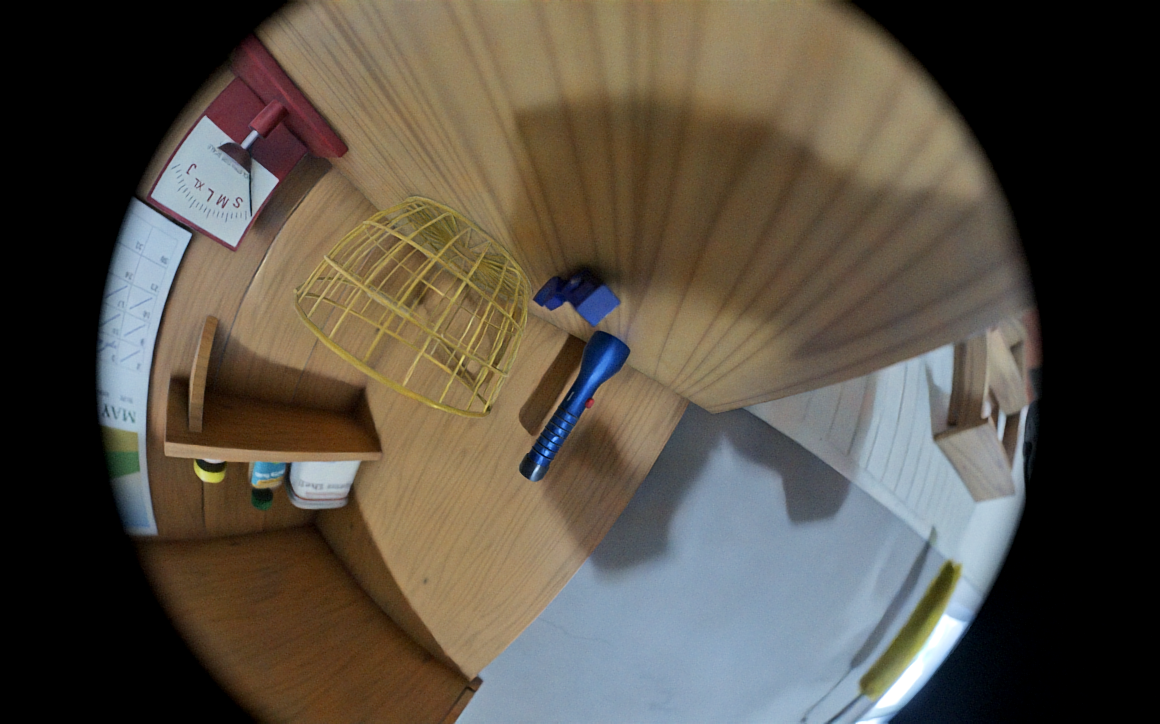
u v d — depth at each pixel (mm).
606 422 313
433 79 55
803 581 229
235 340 155
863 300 53
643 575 282
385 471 347
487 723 225
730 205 64
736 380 174
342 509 348
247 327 166
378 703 120
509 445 325
